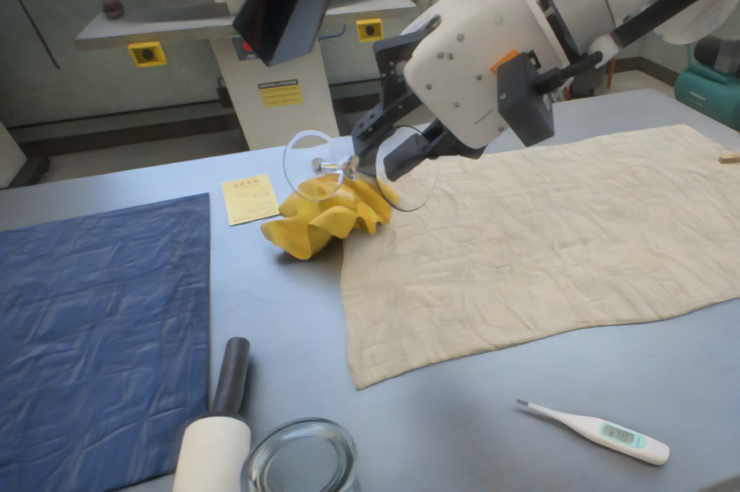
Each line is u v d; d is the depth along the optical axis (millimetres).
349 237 626
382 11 2191
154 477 382
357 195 666
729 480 374
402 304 528
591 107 947
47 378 455
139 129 2976
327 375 457
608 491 366
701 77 2872
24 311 527
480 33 323
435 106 362
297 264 588
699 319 502
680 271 560
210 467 338
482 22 318
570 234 622
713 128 860
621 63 3801
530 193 702
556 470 380
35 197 726
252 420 421
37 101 2720
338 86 3208
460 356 469
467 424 413
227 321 515
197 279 561
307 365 467
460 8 320
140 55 1977
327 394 440
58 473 382
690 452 389
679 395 431
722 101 2729
